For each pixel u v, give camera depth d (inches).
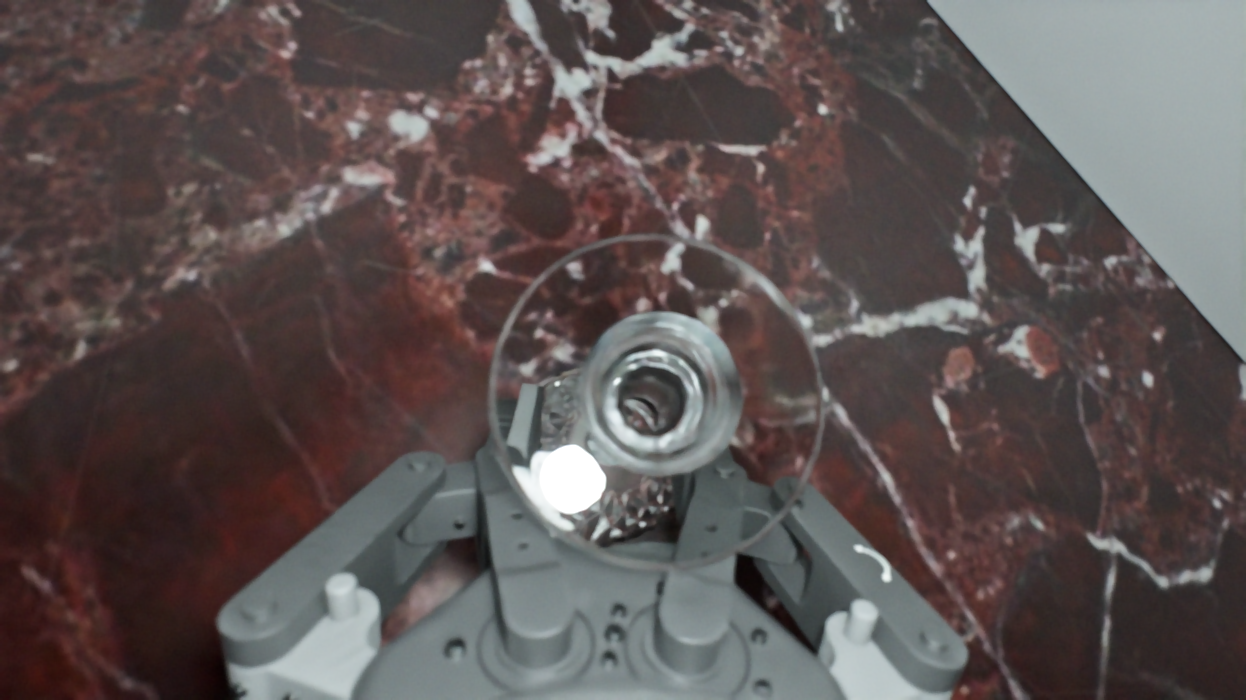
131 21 11.77
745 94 13.64
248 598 4.21
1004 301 13.29
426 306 11.22
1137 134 13.13
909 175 13.78
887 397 12.23
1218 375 13.68
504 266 11.67
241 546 9.72
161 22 11.86
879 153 13.81
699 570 4.75
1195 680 11.69
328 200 11.45
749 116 13.50
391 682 3.87
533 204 12.11
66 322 10.18
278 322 10.72
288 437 10.25
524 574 4.38
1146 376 13.36
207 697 9.12
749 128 13.42
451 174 11.99
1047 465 12.40
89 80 11.33
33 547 9.27
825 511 5.95
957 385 12.55
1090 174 14.36
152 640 9.20
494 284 11.54
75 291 10.33
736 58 13.87
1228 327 13.75
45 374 9.92
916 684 4.55
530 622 4.00
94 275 10.44
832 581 5.35
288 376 10.51
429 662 4.03
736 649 4.40
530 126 12.56
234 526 9.78
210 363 10.37
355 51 12.37
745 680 4.17
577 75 13.07
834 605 5.34
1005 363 12.88
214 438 10.07
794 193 13.16
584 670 4.10
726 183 12.95
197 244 10.86
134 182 10.97
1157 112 12.62
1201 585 12.24
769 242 12.74
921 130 14.18
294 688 4.12
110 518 9.53
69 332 10.14
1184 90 12.06
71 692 8.88
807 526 5.71
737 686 4.13
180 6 12.02
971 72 14.91
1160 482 12.71
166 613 9.32
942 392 12.46
